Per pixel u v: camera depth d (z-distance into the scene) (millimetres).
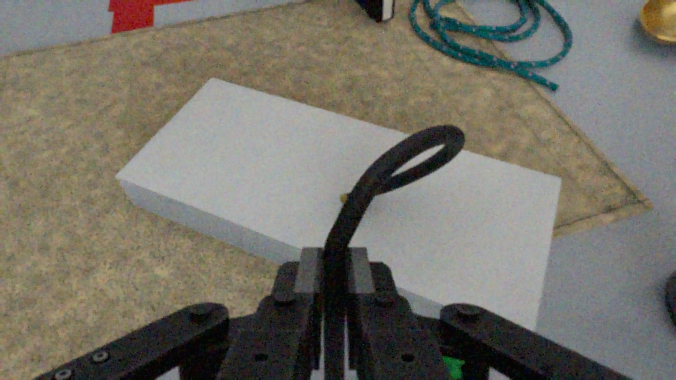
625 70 367
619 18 415
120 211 285
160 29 417
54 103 354
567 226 270
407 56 381
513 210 242
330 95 352
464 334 95
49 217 284
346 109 341
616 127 327
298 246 232
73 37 420
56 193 297
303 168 265
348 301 122
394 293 112
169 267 259
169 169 268
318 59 381
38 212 287
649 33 368
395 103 344
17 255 268
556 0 437
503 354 87
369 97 349
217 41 402
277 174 263
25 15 446
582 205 279
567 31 395
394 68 371
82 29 428
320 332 125
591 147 309
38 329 238
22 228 280
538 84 359
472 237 232
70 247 270
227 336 102
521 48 390
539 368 82
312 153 273
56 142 327
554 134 318
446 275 219
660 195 287
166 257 264
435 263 224
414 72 367
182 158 273
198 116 297
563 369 82
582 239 269
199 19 426
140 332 94
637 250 263
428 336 83
